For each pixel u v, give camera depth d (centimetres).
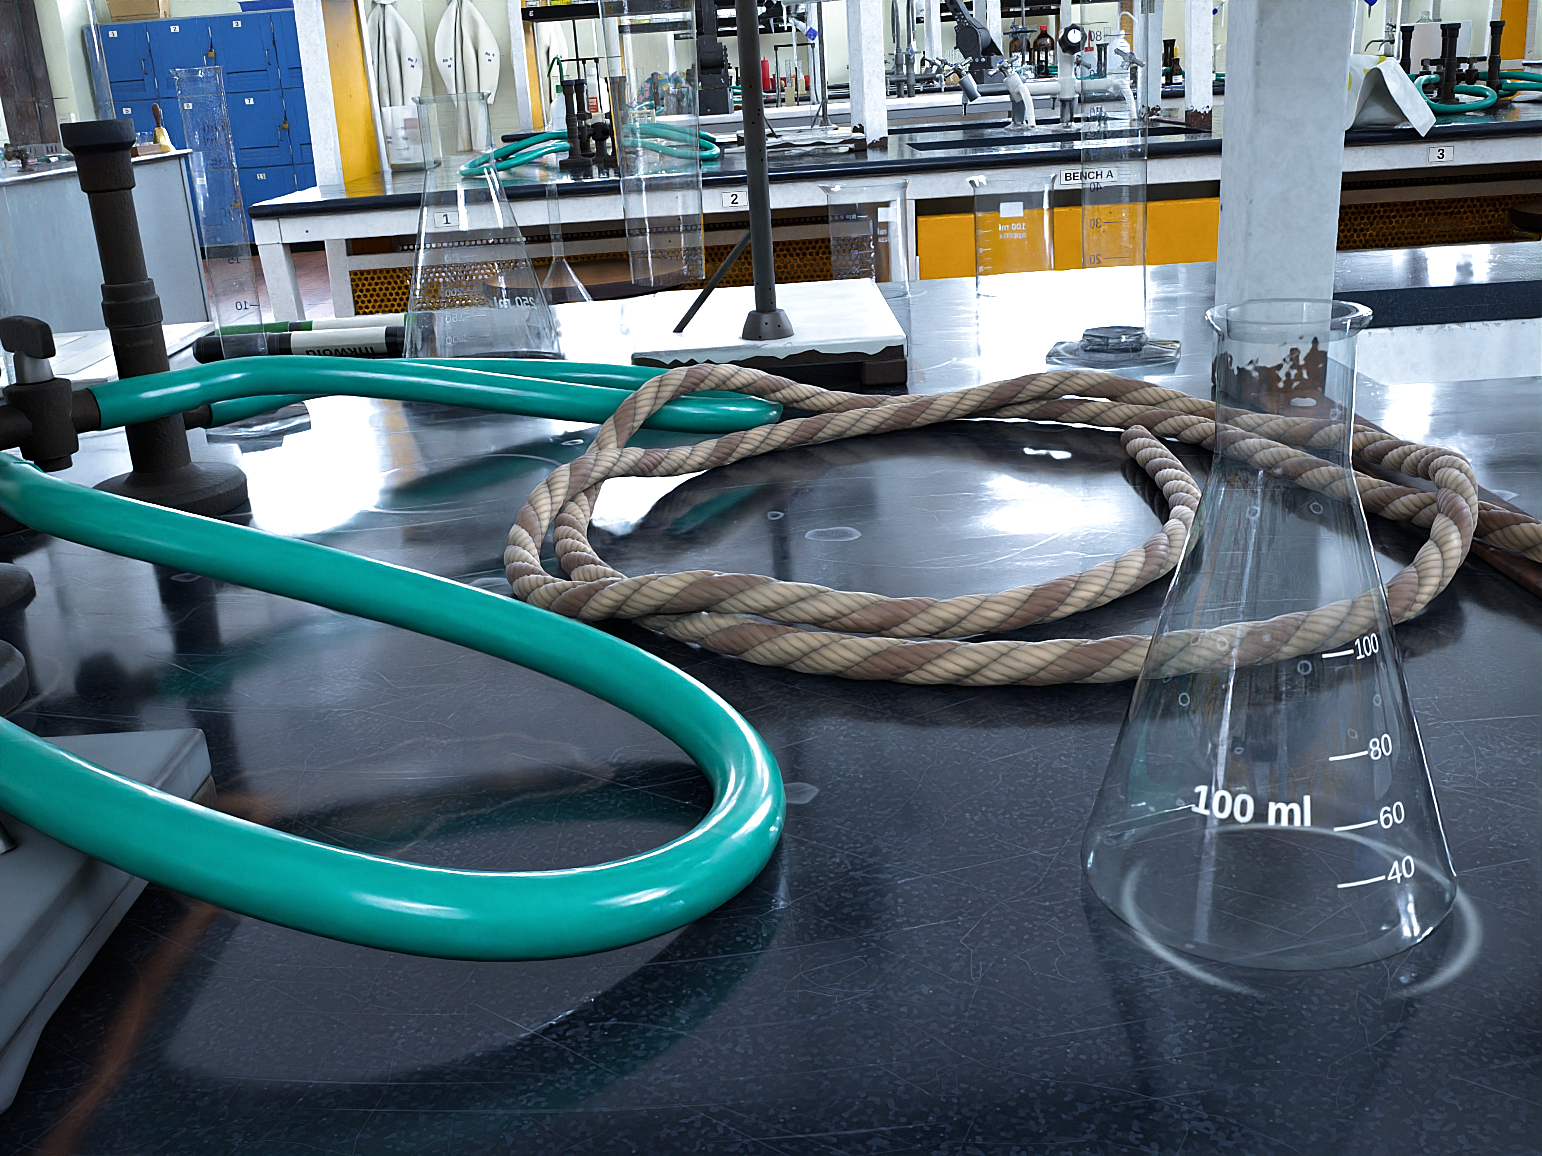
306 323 93.1
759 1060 23.6
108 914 26.6
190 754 30.8
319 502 57.7
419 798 33.1
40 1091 23.9
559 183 225.9
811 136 252.1
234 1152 22.3
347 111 274.6
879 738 34.5
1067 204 243.0
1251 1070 22.5
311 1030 25.1
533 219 228.8
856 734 34.8
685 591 39.4
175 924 28.6
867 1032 24.1
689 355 70.4
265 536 37.2
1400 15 728.9
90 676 41.5
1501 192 264.2
